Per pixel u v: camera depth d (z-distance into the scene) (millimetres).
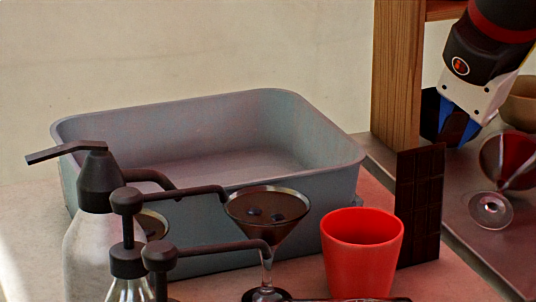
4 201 1855
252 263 1663
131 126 1837
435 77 2308
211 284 1626
